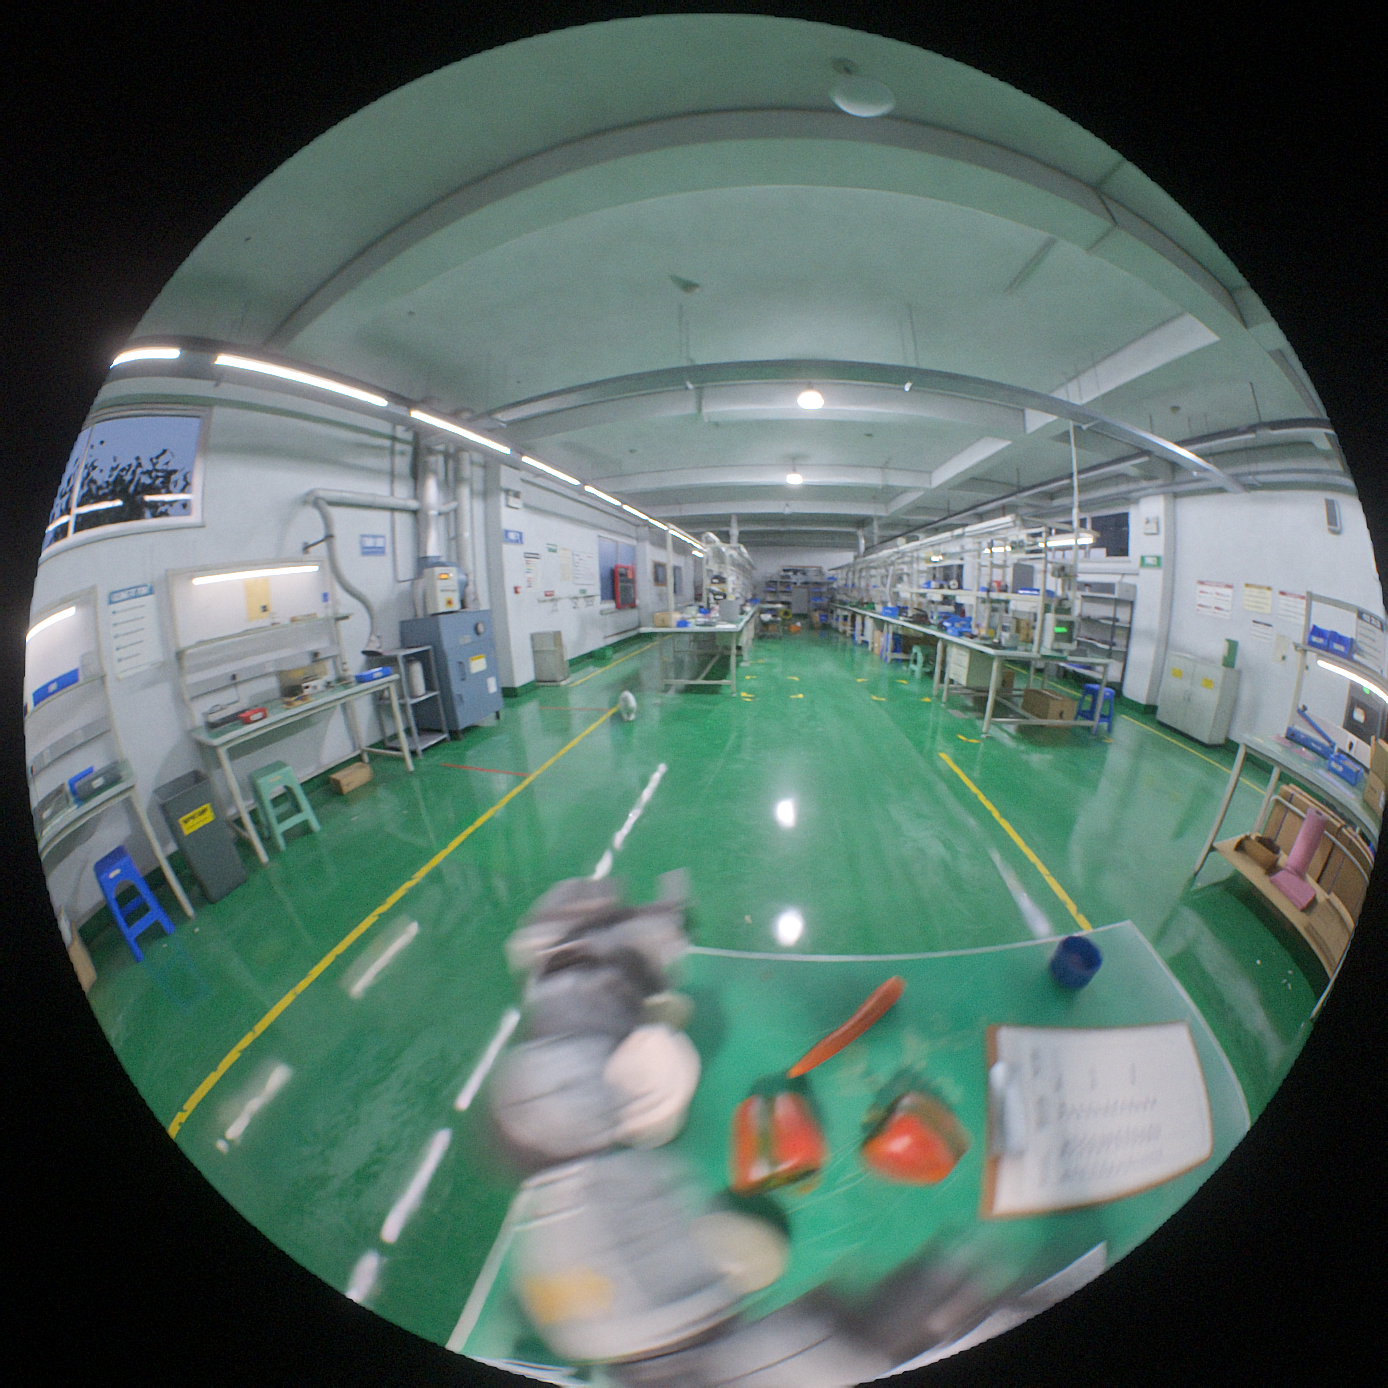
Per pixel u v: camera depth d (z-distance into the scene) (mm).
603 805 2320
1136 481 3233
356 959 1035
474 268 1333
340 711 2520
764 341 2579
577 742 3311
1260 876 653
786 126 529
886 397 3180
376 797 2253
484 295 1614
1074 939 347
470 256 1056
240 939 873
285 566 1793
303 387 1333
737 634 6115
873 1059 306
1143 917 999
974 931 1235
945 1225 123
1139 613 3491
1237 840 926
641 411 3603
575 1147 61
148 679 905
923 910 1395
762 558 16969
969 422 3085
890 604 7148
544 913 189
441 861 1705
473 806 2247
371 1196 300
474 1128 603
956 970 395
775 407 3408
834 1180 192
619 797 2415
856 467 5945
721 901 1555
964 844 1772
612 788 2528
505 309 1825
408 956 1121
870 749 3030
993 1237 92
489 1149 62
